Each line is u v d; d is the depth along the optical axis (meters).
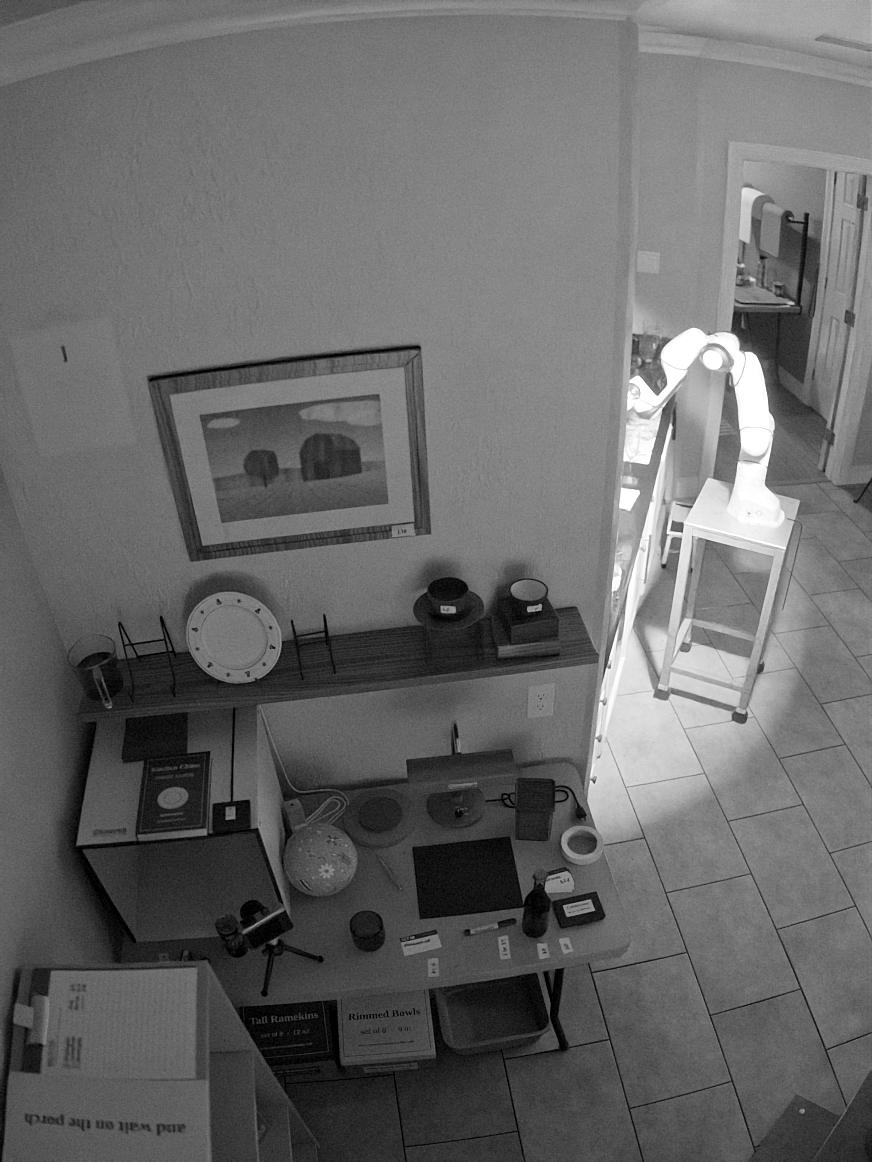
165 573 1.771
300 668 1.821
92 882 1.772
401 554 1.829
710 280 4.068
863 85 3.403
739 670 3.616
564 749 2.285
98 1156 0.974
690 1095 2.094
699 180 3.716
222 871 2.009
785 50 3.222
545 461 1.739
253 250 1.394
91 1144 0.990
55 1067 1.108
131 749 1.813
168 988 1.252
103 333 1.436
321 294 1.463
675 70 3.383
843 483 4.949
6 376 1.448
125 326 1.437
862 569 4.201
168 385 1.496
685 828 2.937
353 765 2.206
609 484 1.787
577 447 1.729
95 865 1.682
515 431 1.688
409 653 1.870
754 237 6.257
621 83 1.279
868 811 2.908
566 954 1.792
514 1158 1.982
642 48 3.356
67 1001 1.217
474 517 1.798
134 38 1.104
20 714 1.535
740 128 3.566
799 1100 2.004
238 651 1.792
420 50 1.213
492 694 2.118
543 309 1.538
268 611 1.749
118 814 1.670
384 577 1.859
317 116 1.264
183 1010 1.218
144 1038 1.171
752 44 3.188
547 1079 2.191
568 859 2.006
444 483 1.738
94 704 1.763
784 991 2.345
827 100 3.470
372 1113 2.120
